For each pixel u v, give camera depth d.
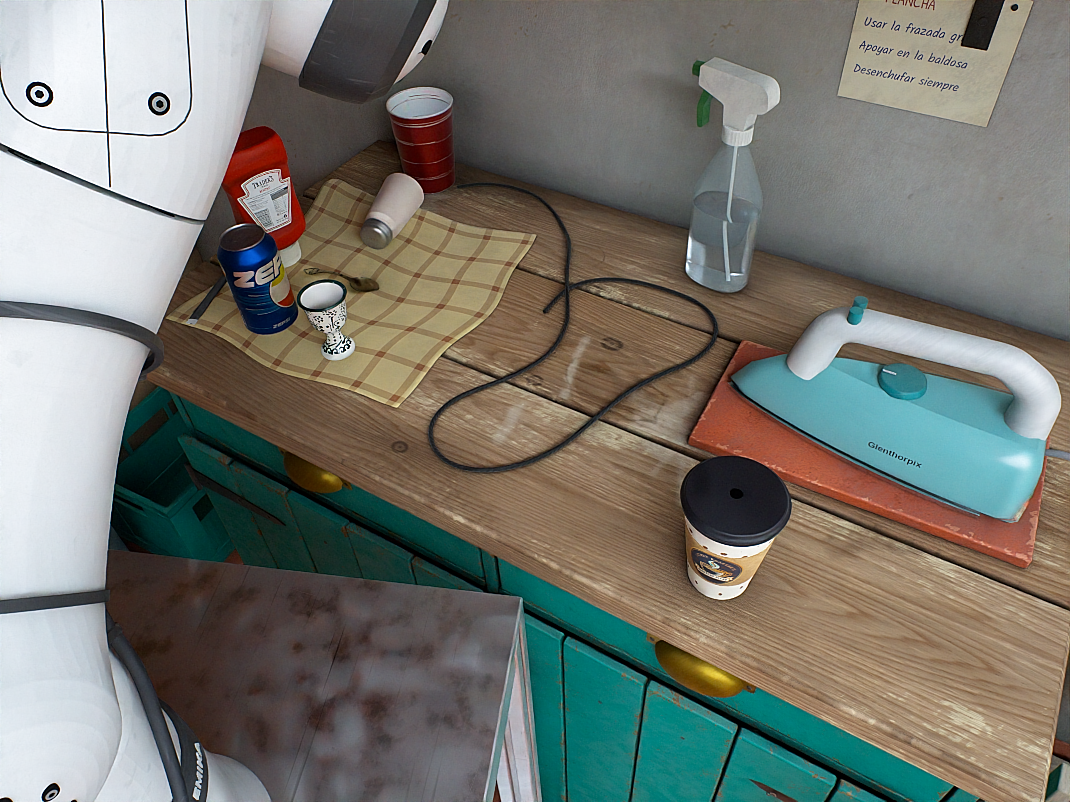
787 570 0.702
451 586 0.929
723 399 0.827
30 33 0.236
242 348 0.925
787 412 0.784
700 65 0.832
